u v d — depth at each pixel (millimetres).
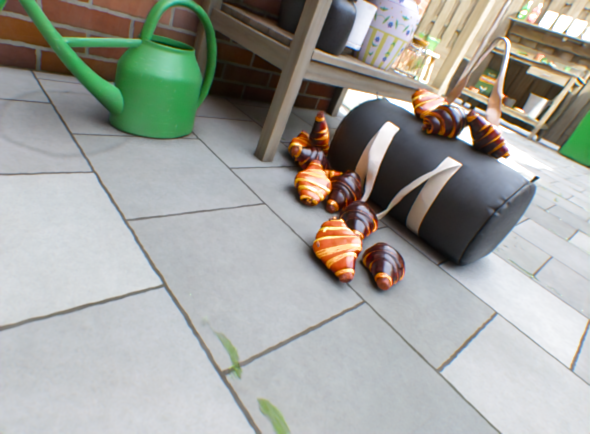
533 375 616
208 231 626
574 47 4617
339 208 855
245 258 601
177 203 662
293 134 1260
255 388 413
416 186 811
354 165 971
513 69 5142
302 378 446
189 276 521
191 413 365
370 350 528
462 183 785
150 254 530
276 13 1259
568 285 1010
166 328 436
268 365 445
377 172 917
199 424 359
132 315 435
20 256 447
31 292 413
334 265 631
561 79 4329
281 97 881
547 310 837
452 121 840
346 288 631
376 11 1051
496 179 766
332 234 667
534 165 2813
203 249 582
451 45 5726
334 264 632
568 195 2232
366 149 935
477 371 573
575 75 4230
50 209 533
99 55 992
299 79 868
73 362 365
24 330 374
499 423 500
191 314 467
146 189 664
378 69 1090
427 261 826
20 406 319
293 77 852
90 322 408
